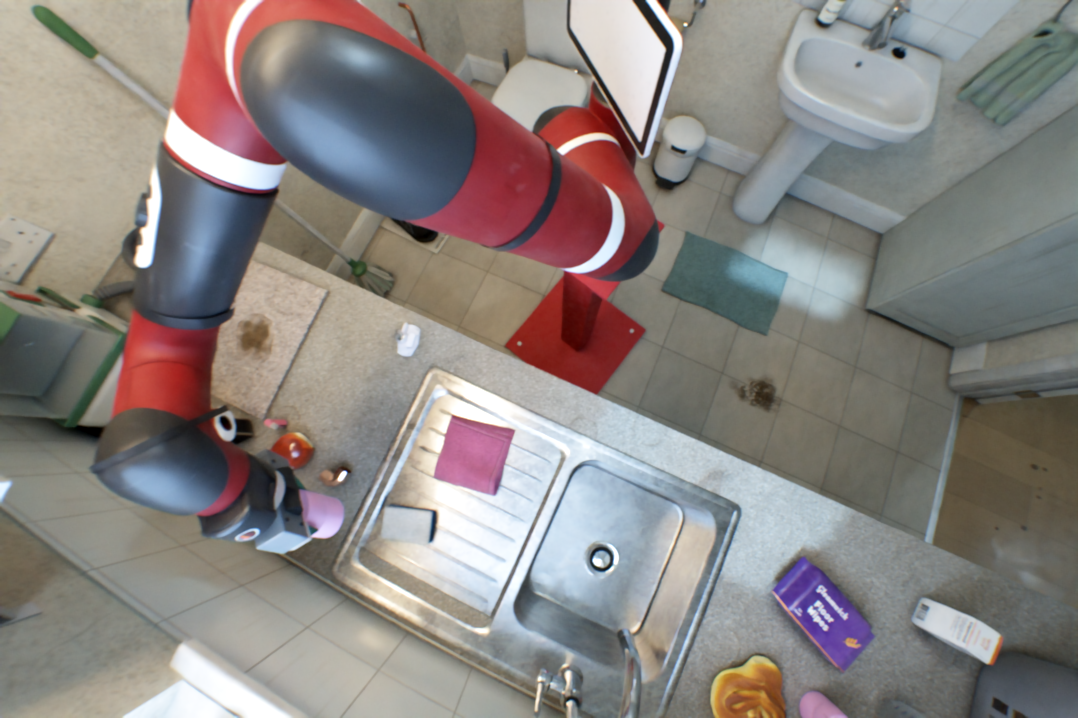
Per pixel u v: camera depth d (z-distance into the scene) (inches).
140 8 32.02
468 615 30.22
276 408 34.33
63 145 31.18
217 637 20.88
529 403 33.90
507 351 71.87
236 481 16.11
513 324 72.96
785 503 31.44
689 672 28.82
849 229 75.77
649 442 32.91
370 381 34.67
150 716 16.52
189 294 14.03
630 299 73.47
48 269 33.52
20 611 16.59
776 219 76.57
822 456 66.17
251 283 36.76
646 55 15.17
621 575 36.67
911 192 65.18
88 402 30.10
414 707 22.91
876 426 66.99
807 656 28.75
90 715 14.40
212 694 17.61
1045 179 44.17
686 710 28.20
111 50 31.48
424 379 34.43
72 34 28.11
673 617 31.07
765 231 76.01
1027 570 60.58
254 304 36.25
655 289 73.79
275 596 26.62
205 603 22.77
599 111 20.85
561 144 20.45
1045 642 28.19
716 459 32.43
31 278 32.61
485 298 74.23
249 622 23.13
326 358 35.26
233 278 14.85
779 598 28.85
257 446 33.60
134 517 26.73
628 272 20.00
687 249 75.20
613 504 38.17
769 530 31.01
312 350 35.46
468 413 34.00
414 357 35.06
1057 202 41.66
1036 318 53.47
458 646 29.56
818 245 75.11
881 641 28.77
